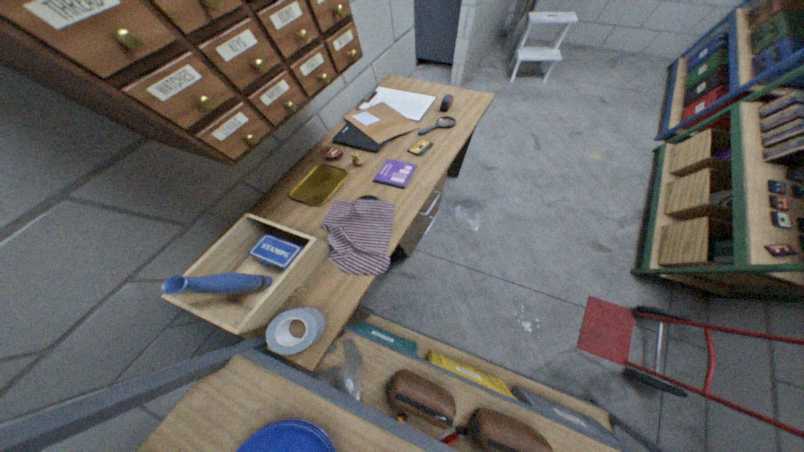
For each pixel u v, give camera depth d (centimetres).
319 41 42.8
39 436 21.6
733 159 112.0
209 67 30.6
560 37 191.2
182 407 40.4
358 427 38.2
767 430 86.5
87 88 25.4
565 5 216.5
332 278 61.4
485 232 148.4
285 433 36.5
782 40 128.3
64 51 20.6
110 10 21.6
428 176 75.8
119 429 52.7
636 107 196.3
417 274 137.5
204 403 40.5
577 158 173.3
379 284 135.6
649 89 206.3
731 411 97.0
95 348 54.4
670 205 135.7
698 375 110.2
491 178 167.8
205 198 59.4
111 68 23.3
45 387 49.6
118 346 58.8
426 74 228.9
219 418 39.5
